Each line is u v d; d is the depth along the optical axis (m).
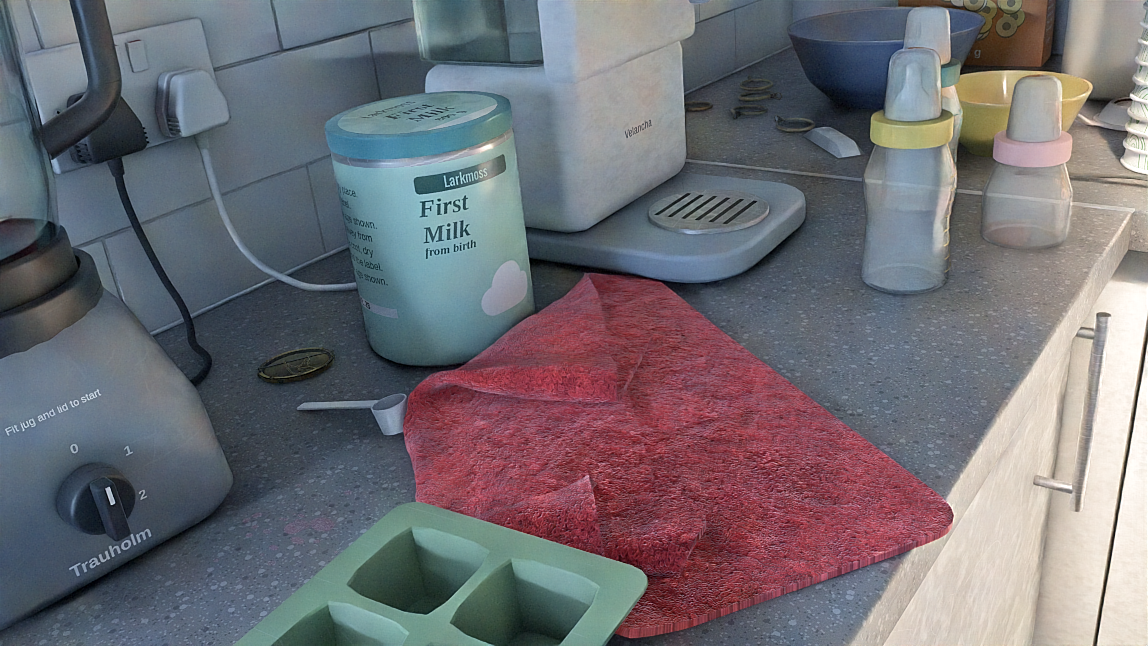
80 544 0.509
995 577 0.889
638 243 0.821
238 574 0.527
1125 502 1.014
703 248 0.798
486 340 0.714
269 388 0.715
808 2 1.598
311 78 0.898
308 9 0.881
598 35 0.785
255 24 0.842
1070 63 1.182
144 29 0.759
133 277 0.798
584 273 0.798
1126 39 1.133
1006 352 0.662
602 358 0.665
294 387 0.713
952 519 0.506
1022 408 0.645
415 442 0.605
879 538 0.498
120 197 0.751
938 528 0.501
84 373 0.505
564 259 0.852
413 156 0.648
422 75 1.004
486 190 0.677
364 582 0.461
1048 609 1.118
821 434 0.587
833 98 1.262
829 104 1.282
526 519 0.494
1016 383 0.626
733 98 1.358
